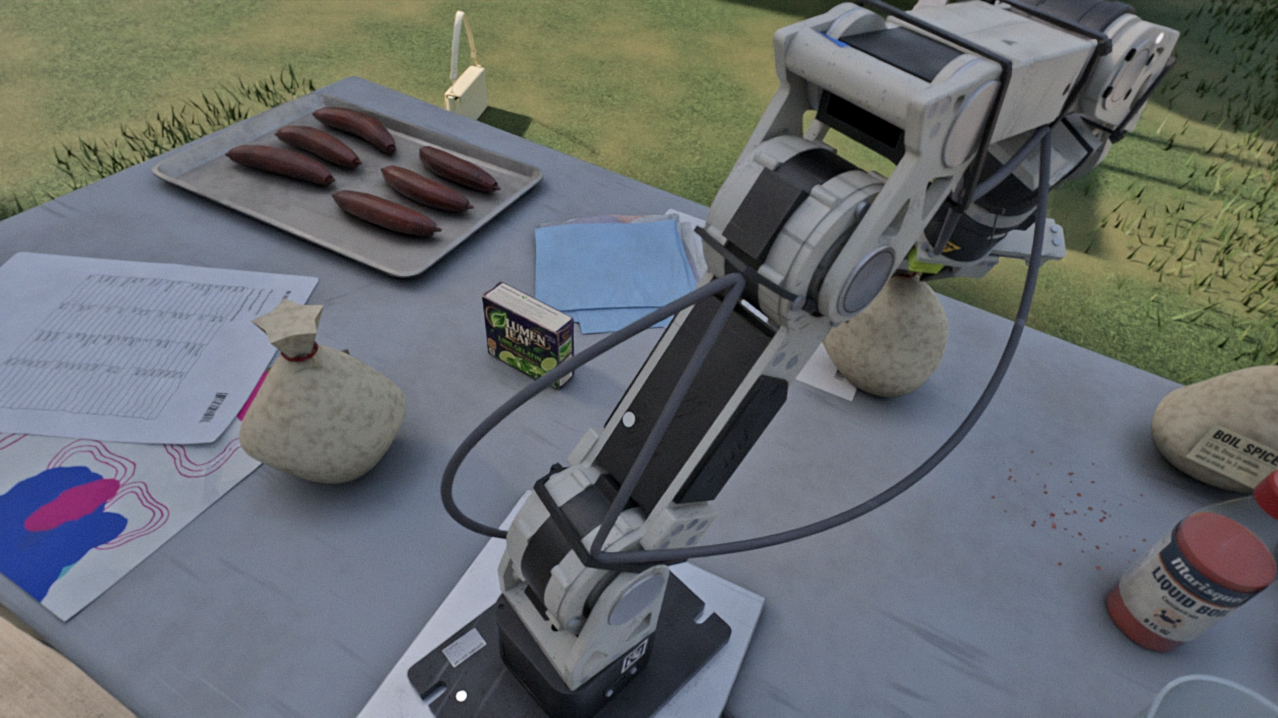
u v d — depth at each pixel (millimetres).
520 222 856
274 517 548
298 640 484
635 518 366
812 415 675
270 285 735
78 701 1119
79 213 793
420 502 569
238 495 559
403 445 608
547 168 950
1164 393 742
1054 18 353
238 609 495
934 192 317
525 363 666
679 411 356
